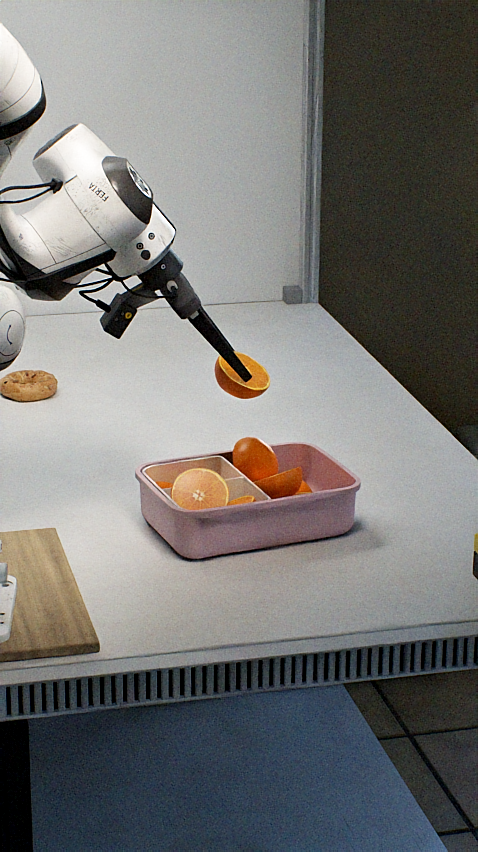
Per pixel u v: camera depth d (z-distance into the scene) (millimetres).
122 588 2173
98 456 2579
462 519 2376
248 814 2893
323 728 3150
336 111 3989
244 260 3275
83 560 2248
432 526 2354
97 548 2282
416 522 2366
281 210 3261
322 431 2680
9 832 2576
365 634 2071
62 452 2592
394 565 2240
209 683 2015
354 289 4137
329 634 2066
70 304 3225
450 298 4202
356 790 2962
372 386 2871
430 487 2479
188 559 2252
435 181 4099
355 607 2129
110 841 2819
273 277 3299
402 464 2558
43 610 2087
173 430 2679
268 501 2243
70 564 2236
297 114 3209
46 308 3218
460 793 3396
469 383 4286
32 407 2769
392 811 2905
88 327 3154
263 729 3145
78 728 3144
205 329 2193
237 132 3194
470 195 4130
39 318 3202
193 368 2949
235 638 2053
